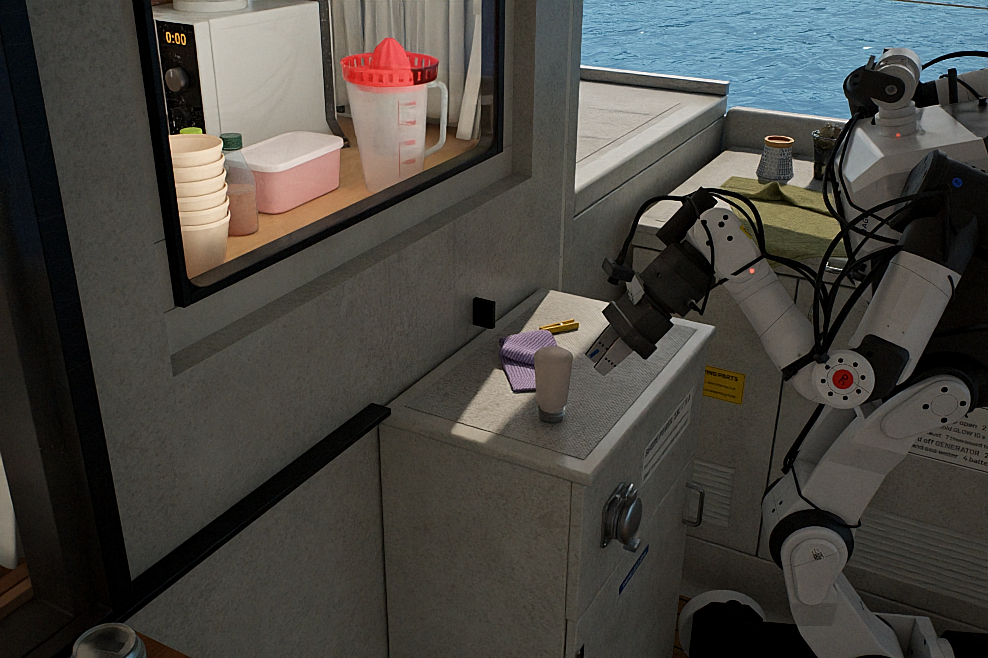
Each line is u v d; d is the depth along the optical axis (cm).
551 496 141.8
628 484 156.7
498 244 177.5
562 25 181.0
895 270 132.1
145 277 106.3
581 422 149.3
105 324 102.9
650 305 141.4
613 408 153.1
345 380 144.1
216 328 124.0
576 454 141.4
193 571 123.6
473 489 148.7
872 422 163.4
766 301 137.4
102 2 94.2
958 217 128.8
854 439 165.1
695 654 214.0
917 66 147.0
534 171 183.9
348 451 148.9
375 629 168.3
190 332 120.1
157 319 109.1
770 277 137.4
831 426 178.2
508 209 178.0
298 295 134.2
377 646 170.2
